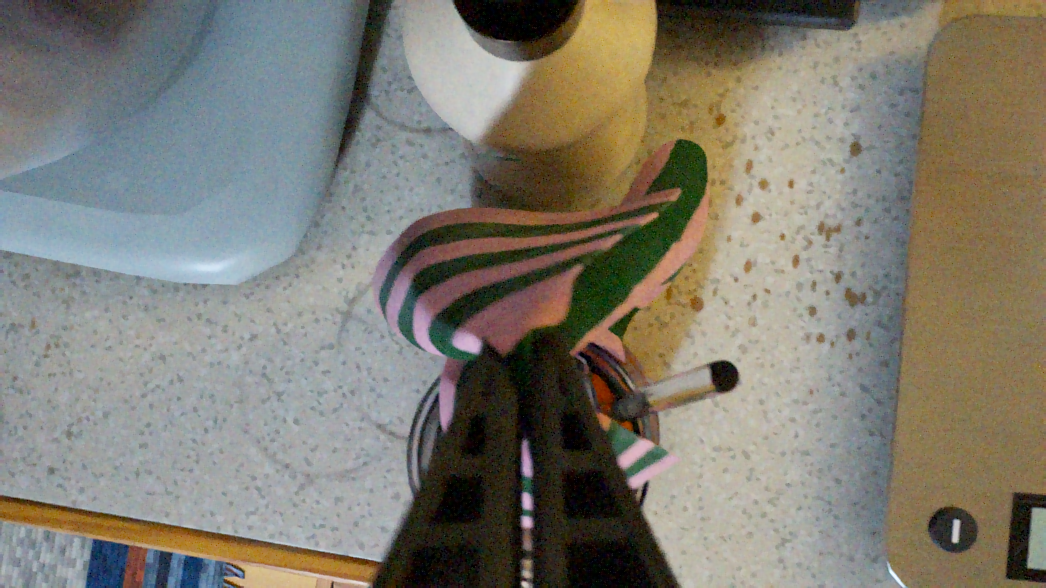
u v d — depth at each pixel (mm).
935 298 315
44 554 1306
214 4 319
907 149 338
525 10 193
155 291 361
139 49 225
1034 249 312
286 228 329
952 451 315
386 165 353
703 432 345
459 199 351
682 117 344
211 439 360
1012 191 312
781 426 343
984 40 313
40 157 237
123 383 363
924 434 316
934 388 315
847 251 340
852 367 341
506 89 216
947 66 314
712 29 343
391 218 354
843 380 341
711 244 344
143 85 254
